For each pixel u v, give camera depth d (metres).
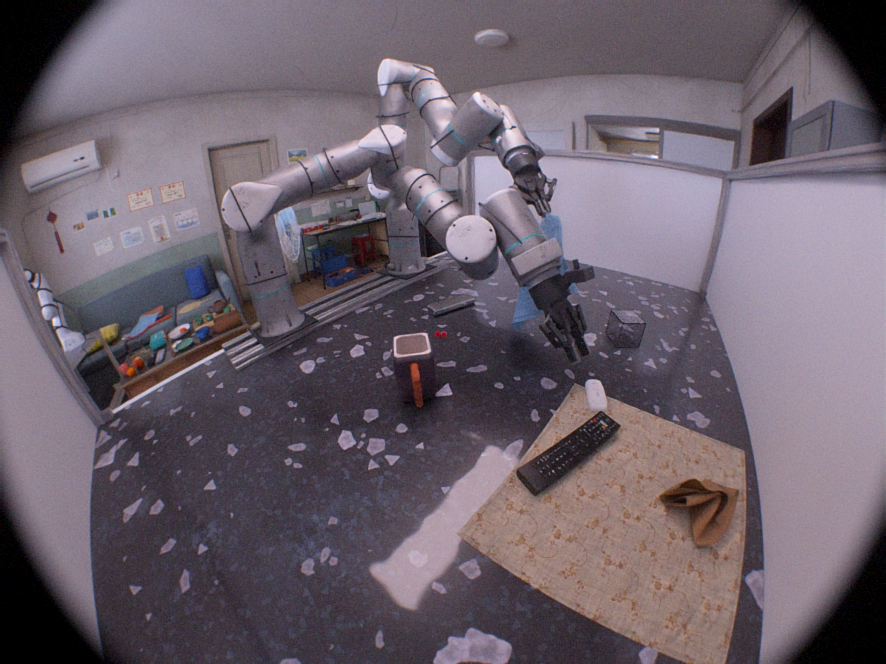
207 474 0.370
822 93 0.390
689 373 0.563
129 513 0.257
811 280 0.261
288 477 0.392
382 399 0.565
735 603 0.152
